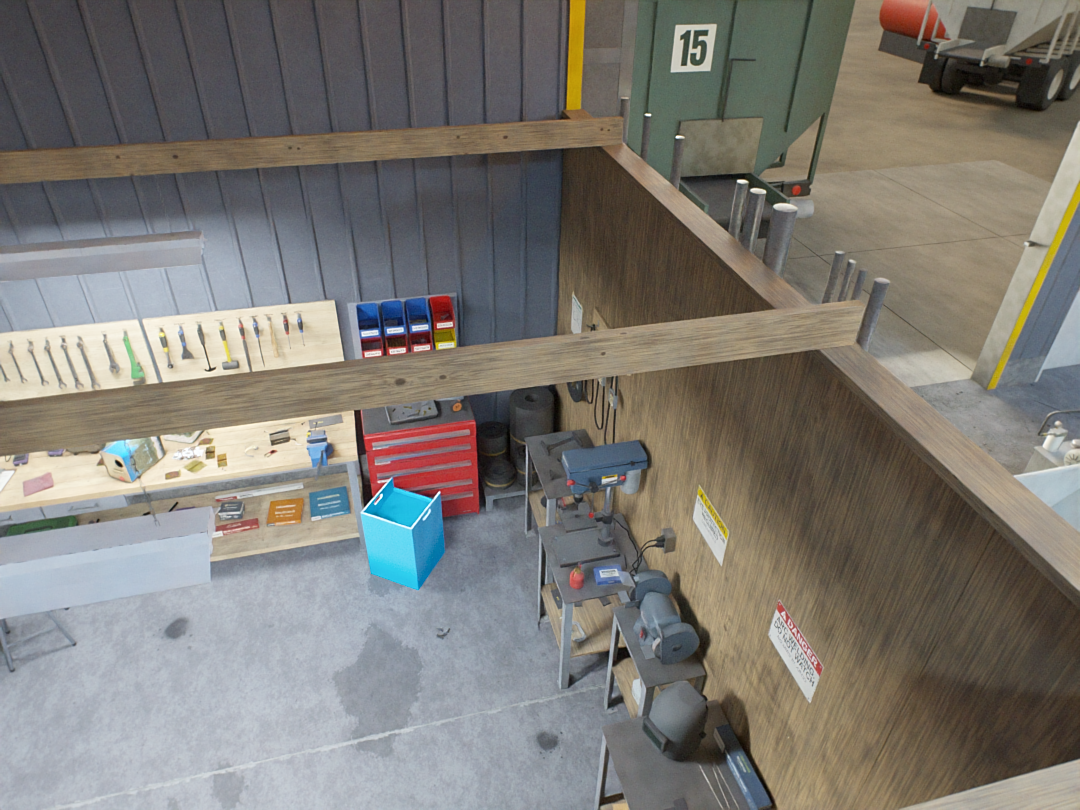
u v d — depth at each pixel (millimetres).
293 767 4023
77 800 3872
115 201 4288
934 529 1935
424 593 5006
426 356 1969
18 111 3912
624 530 4399
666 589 3717
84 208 4269
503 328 5409
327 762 4048
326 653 4613
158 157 3496
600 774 3518
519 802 3884
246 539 5160
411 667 4537
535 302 5352
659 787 3121
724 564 3211
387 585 5058
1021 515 1701
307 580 5086
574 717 4279
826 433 2347
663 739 3058
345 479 5681
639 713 3665
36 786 3929
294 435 4946
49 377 4743
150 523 2089
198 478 4593
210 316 4775
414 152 3771
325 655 4601
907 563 2055
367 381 1959
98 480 4560
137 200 4313
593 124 3916
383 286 4992
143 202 4314
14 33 3735
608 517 4122
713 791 3106
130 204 4316
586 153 4305
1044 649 1650
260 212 4521
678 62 7338
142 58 3920
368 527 4860
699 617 3564
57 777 3968
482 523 5552
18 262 3567
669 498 3742
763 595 2901
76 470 4634
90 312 4612
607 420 4412
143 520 2098
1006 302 6735
